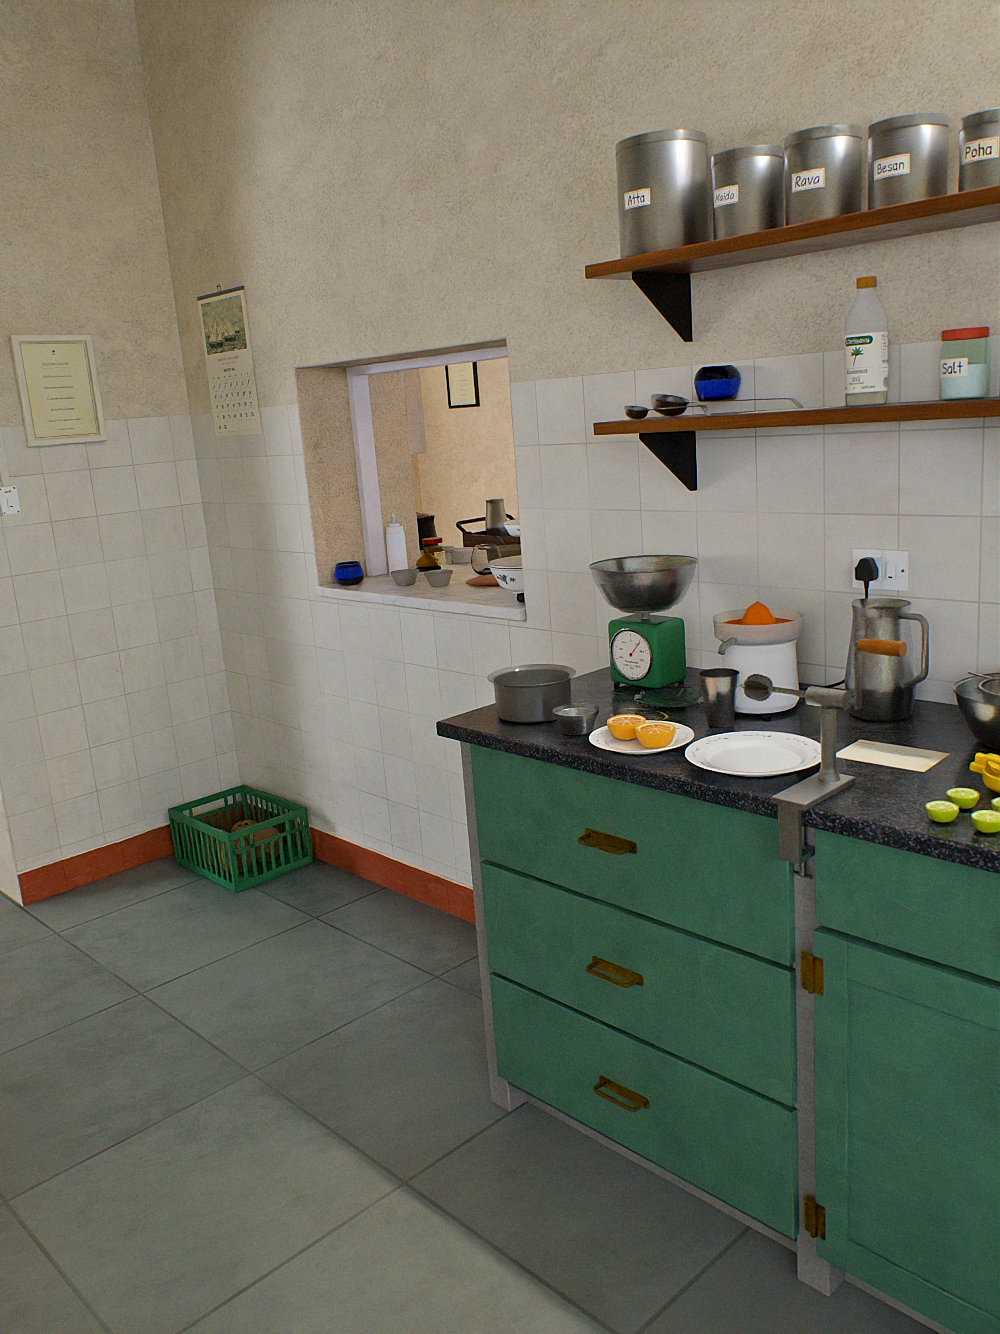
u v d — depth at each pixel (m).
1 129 3.252
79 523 3.549
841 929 1.602
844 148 1.807
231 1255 1.990
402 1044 2.614
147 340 3.632
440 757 3.159
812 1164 1.761
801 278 2.046
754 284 2.119
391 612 3.180
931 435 1.933
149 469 3.690
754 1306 1.791
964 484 1.910
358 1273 1.925
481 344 2.766
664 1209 2.020
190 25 3.278
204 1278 1.941
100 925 3.377
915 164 1.712
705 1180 1.919
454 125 2.595
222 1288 1.915
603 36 2.245
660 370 2.320
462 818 3.145
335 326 3.084
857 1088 1.641
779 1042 1.732
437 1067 2.511
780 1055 1.736
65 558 3.532
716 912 1.769
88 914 3.461
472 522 5.996
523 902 2.117
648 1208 2.025
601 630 2.600
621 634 2.262
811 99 1.960
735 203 1.934
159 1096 2.483
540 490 2.646
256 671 3.813
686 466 2.280
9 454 3.376
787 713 2.027
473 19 2.484
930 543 1.976
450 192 2.651
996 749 1.750
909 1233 1.629
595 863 1.948
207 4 3.195
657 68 2.171
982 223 1.798
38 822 3.573
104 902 3.542
